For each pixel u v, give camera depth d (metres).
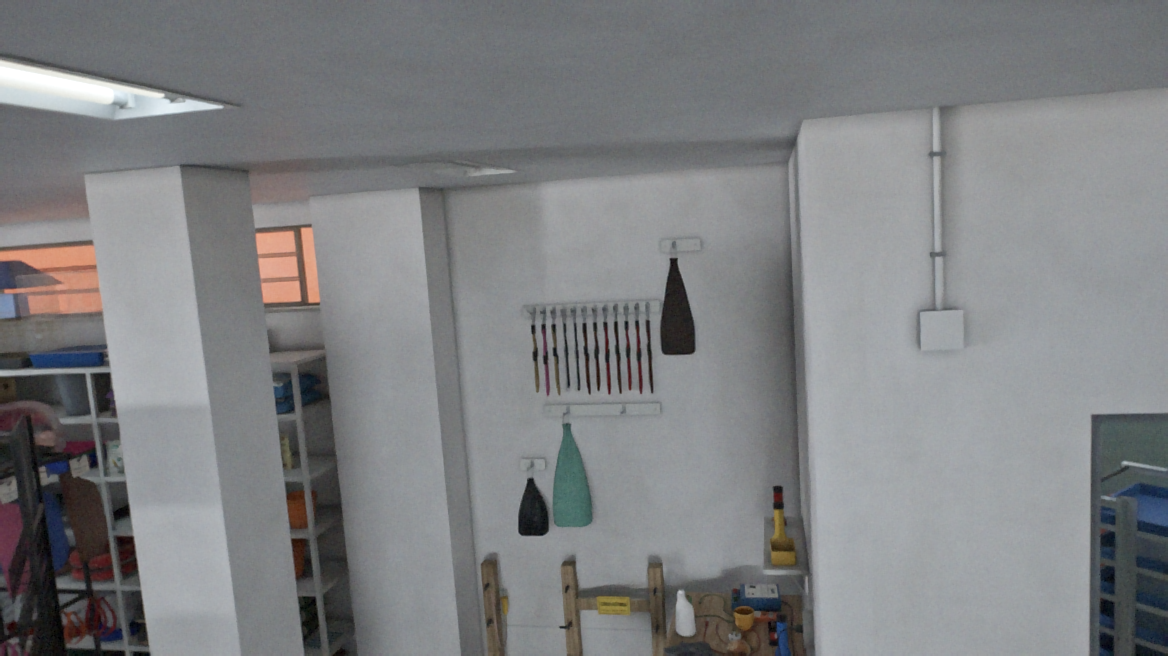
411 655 4.405
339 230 4.163
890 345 2.320
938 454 2.333
